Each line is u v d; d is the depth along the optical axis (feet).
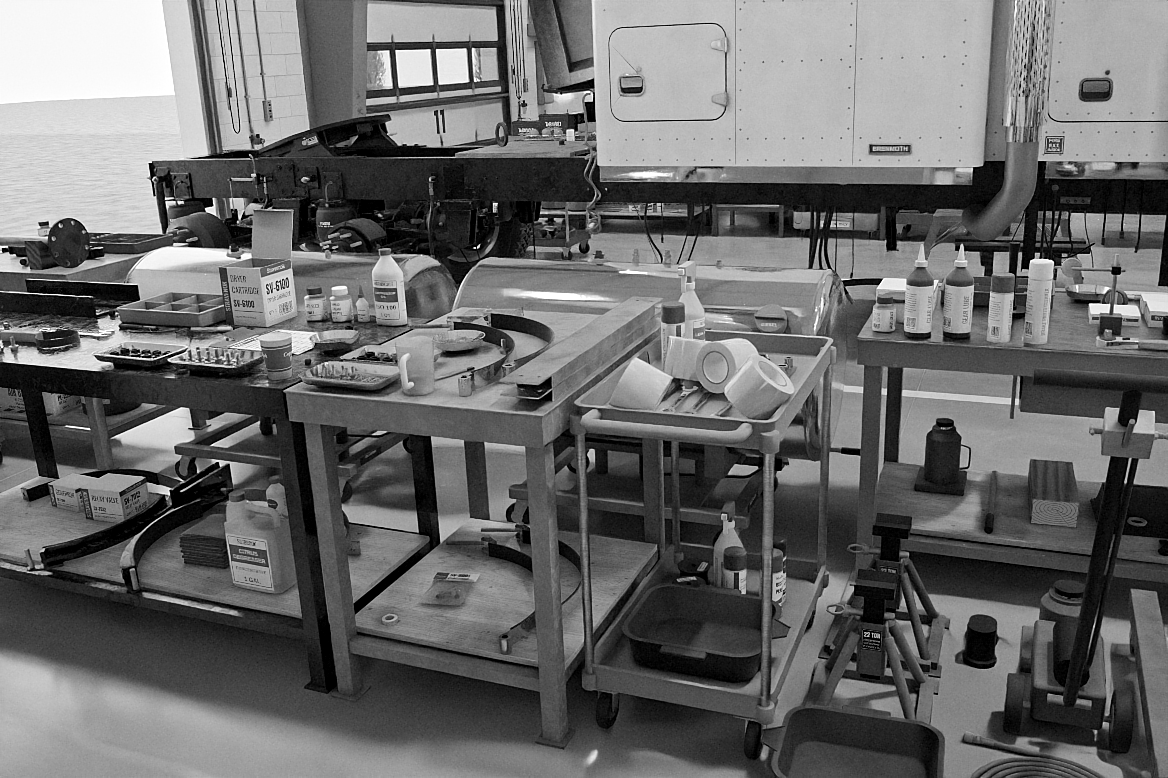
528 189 21.952
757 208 32.325
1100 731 8.807
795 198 19.919
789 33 16.691
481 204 24.916
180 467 15.035
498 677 9.037
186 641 10.843
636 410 8.056
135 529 11.535
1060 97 16.353
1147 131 16.041
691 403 8.766
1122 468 6.321
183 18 30.926
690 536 12.741
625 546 11.064
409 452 15.768
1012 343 10.070
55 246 14.642
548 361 8.506
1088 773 8.227
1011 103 15.685
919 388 17.799
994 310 10.048
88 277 14.891
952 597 11.071
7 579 12.336
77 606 11.643
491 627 9.594
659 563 10.650
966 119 16.073
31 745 9.218
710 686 8.548
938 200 18.955
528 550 11.067
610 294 12.100
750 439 7.784
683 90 17.583
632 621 9.392
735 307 11.506
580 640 9.319
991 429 15.789
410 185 22.986
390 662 10.322
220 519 11.315
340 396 8.607
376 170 23.201
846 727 8.726
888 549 9.996
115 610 11.526
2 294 12.246
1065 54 16.152
